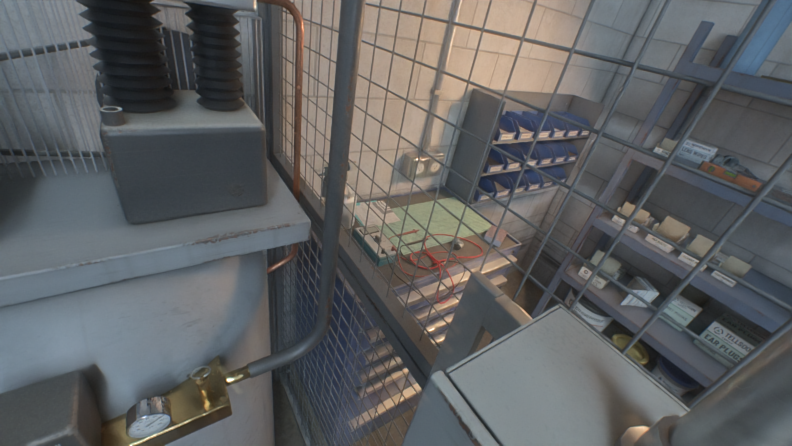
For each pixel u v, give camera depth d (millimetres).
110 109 469
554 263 2555
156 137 492
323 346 1275
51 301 470
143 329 512
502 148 1667
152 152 500
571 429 185
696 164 1566
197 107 583
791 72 1433
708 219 1757
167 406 461
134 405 444
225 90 567
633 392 213
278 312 1380
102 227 530
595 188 2210
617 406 203
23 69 682
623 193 2076
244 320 639
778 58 1456
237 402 707
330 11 951
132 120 490
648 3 1798
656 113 1502
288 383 1578
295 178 767
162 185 532
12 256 451
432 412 201
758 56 1298
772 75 1480
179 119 524
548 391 203
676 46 1740
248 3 498
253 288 686
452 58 1277
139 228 544
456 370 204
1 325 442
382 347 1129
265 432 959
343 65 378
